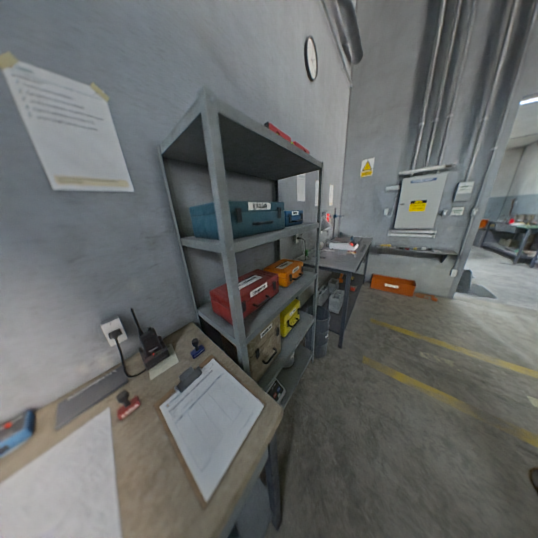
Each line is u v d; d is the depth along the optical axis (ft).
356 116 8.404
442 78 6.216
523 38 4.863
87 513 0.976
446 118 6.438
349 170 9.315
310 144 5.633
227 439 1.297
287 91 4.143
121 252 1.982
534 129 11.472
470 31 5.423
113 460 1.213
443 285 7.912
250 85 3.169
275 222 2.529
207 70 2.465
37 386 1.581
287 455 3.133
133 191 1.975
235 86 2.904
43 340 1.576
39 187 1.428
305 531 2.328
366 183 8.936
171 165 2.280
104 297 1.914
